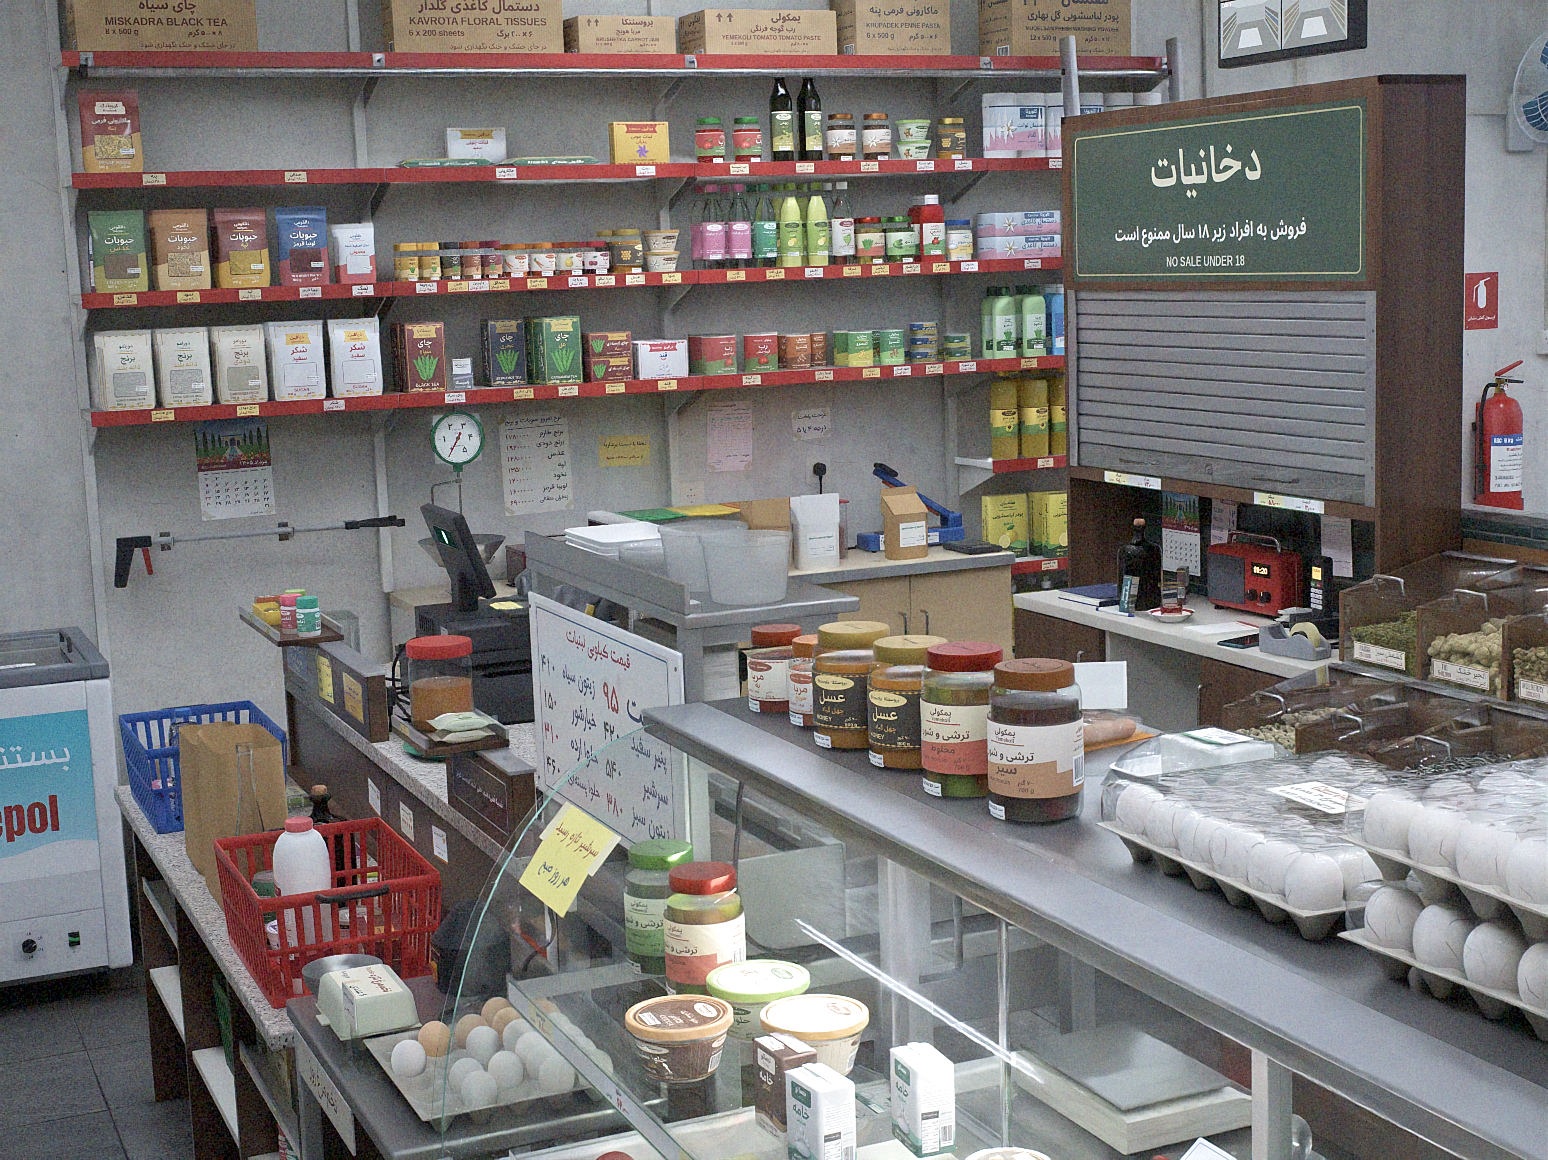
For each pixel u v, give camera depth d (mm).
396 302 6100
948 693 2027
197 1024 4143
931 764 2048
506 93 6157
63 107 5647
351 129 5990
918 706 2143
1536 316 7828
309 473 6057
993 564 6501
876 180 6665
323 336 6027
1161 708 5166
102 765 5293
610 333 6101
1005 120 6537
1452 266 4371
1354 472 4448
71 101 5683
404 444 6177
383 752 3912
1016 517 6813
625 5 6270
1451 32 7519
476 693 4071
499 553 6332
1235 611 5074
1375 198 4298
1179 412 4995
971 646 2064
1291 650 4491
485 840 3331
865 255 6414
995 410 6672
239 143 5872
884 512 6460
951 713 2024
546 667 3050
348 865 3558
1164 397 5045
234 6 5597
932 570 6418
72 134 5694
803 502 6262
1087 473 5363
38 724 5219
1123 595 5053
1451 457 4429
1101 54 6653
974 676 2091
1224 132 4727
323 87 5946
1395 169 4284
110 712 5287
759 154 6232
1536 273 7804
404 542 6211
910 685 2144
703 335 6274
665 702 2626
